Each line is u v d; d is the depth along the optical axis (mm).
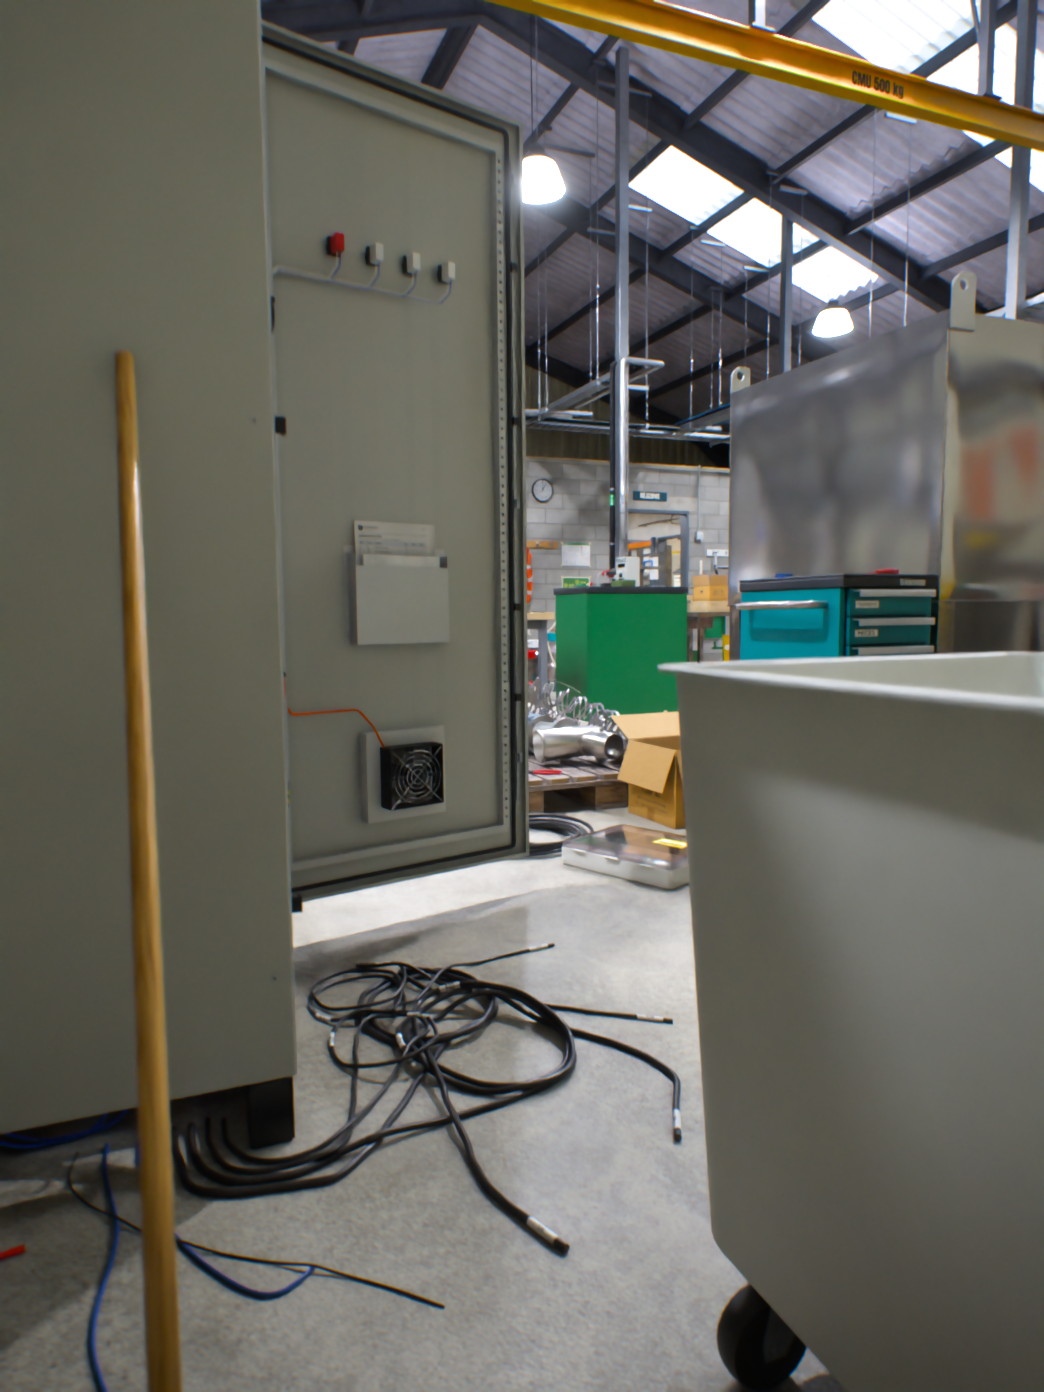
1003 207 9694
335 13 8209
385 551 2214
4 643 1146
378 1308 1022
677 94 9446
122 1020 1239
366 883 2259
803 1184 776
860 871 675
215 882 1272
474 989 1810
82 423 1159
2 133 1100
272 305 1974
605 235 11976
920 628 2733
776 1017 789
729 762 818
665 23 4342
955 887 594
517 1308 1021
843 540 3156
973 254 10315
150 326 1180
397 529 2232
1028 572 2929
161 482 1201
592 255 12943
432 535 2298
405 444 2238
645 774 3366
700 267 12511
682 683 879
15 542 1142
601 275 13488
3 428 1126
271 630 1272
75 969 1211
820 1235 761
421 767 2234
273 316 1972
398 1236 1141
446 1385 919
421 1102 1454
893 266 10911
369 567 2159
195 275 1196
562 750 3779
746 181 9941
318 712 2136
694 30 4404
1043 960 538
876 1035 675
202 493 1222
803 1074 761
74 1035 1217
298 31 8101
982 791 567
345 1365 945
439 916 2353
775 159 9959
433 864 2375
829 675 996
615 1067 1561
